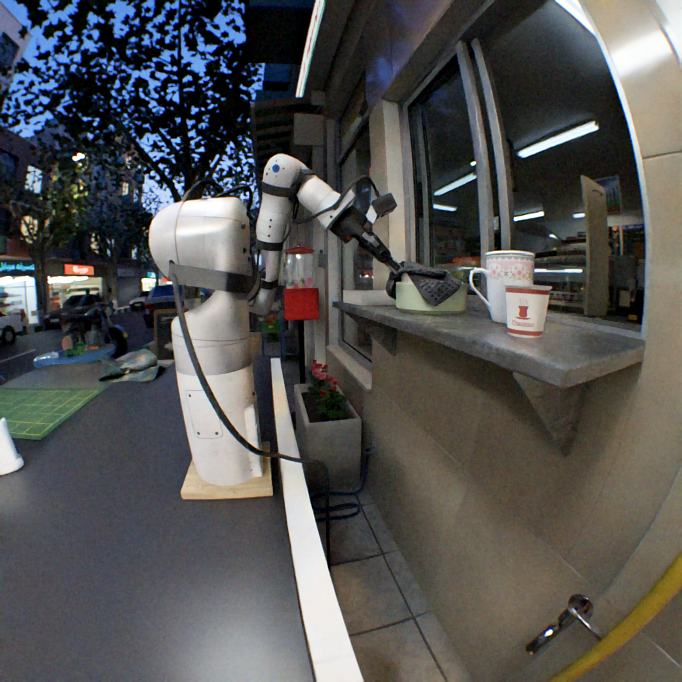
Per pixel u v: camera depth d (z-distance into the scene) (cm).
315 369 161.1
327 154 189.6
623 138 157.4
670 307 17.1
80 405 48.1
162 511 24.9
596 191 122.3
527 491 39.0
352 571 83.6
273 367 84.6
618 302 242.3
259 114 194.2
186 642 11.2
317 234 211.9
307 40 165.3
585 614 18.6
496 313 39.8
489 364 51.7
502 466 46.3
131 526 21.5
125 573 15.7
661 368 18.4
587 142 196.2
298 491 31.2
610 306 255.0
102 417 44.8
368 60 91.7
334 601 16.7
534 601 29.8
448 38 49.7
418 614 62.5
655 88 10.5
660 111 11.4
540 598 28.8
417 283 52.2
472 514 53.6
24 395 47.7
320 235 212.5
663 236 16.7
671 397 16.8
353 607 67.8
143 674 7.5
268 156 285.6
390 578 79.1
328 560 39.9
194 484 28.9
